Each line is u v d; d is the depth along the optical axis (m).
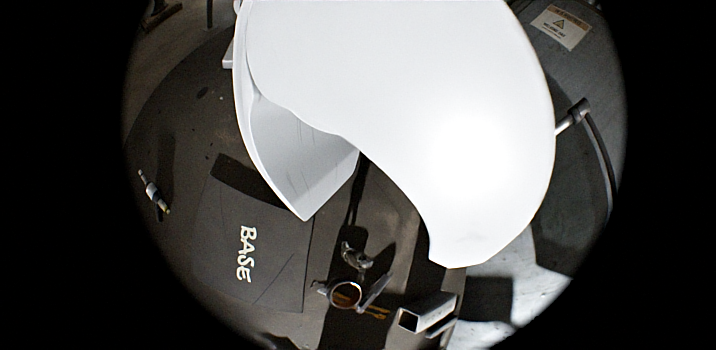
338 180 0.097
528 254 0.134
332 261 0.134
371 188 0.227
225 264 0.052
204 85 0.132
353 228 0.176
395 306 0.114
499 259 0.200
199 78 0.127
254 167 0.145
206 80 0.137
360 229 0.180
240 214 0.102
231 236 0.080
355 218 0.186
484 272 0.206
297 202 0.059
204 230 0.059
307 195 0.066
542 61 0.302
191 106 0.108
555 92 0.243
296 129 0.061
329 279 0.115
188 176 0.077
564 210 0.110
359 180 0.223
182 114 0.093
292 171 0.059
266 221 0.117
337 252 0.145
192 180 0.079
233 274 0.050
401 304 0.120
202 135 0.111
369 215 0.200
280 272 0.088
